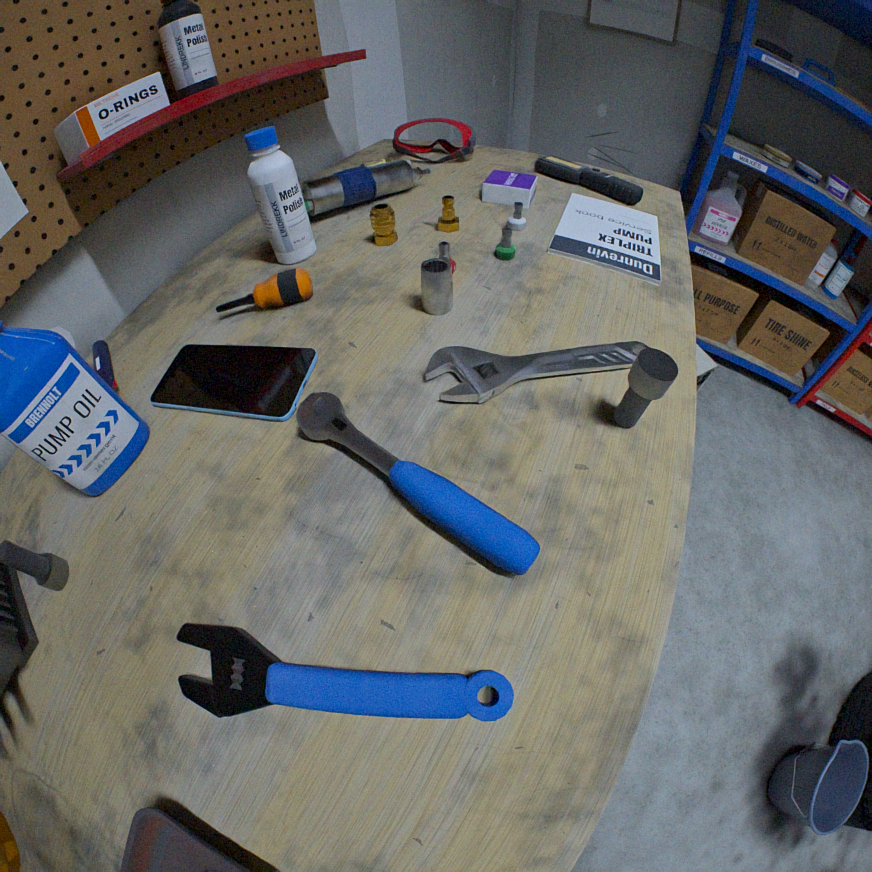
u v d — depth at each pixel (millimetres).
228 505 246
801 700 730
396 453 265
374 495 248
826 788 444
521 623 202
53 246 244
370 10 447
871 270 936
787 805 459
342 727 172
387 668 191
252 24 287
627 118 1139
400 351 318
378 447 247
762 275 1045
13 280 213
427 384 297
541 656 191
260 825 135
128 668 180
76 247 285
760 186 874
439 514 219
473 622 203
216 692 166
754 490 1158
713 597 976
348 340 329
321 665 191
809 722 676
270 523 239
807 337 1127
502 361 292
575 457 258
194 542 231
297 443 272
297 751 163
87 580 211
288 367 303
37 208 203
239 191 474
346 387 299
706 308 1319
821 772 422
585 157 1378
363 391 296
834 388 1205
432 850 132
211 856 100
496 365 289
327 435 258
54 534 230
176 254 428
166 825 114
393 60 594
